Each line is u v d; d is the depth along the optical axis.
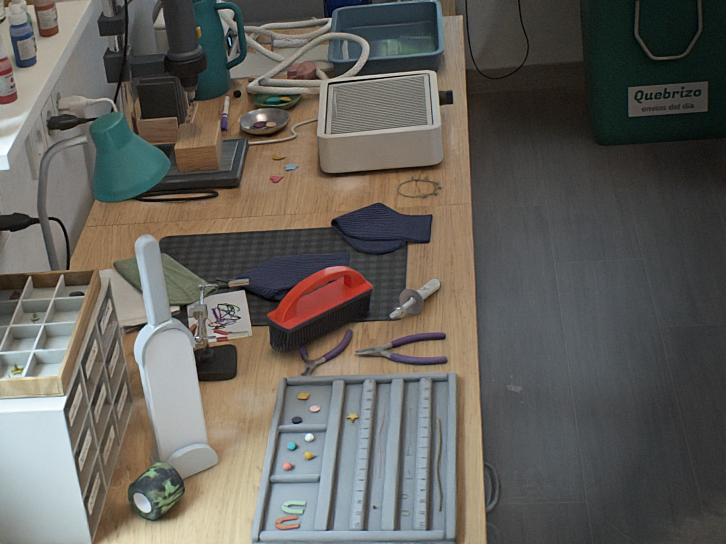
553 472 2.954
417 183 2.447
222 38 2.845
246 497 1.808
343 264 2.242
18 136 1.621
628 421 3.059
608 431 3.040
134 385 2.056
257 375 2.032
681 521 2.778
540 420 3.105
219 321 2.162
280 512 1.768
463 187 2.411
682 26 3.927
